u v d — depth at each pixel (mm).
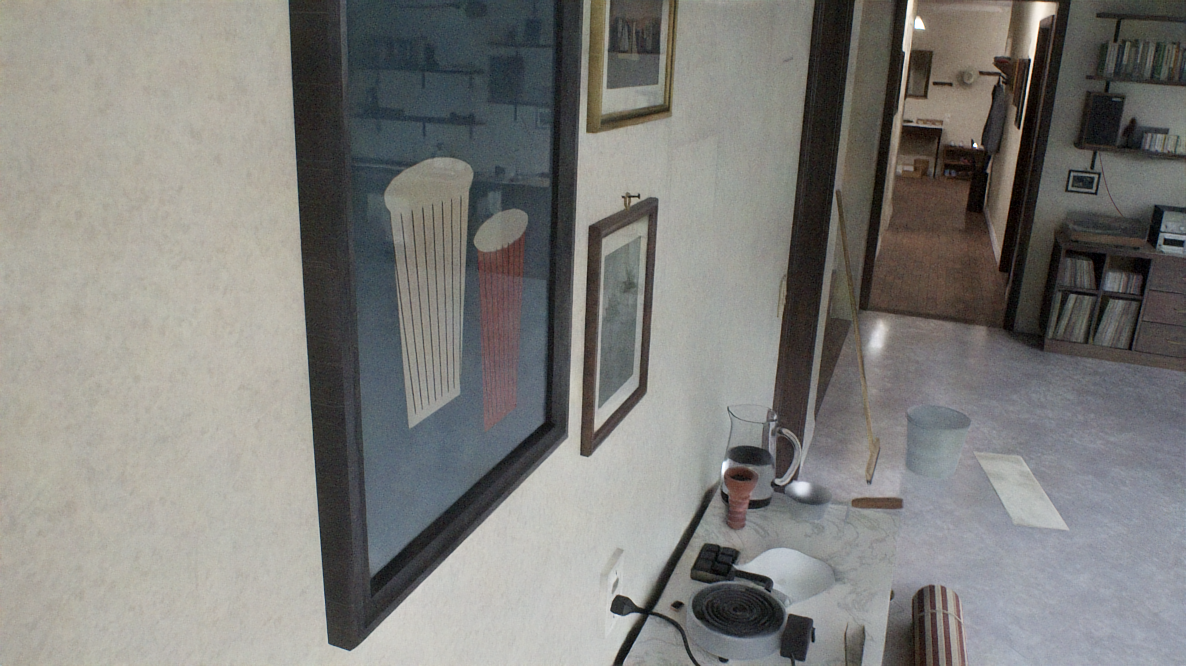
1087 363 5576
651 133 1241
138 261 453
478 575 911
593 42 975
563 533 1140
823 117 3444
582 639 1288
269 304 553
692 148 1461
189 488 510
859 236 6105
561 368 991
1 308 384
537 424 977
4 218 379
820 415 4632
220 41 482
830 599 1631
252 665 586
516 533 991
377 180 626
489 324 828
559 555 1138
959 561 3329
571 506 1154
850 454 4196
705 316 1739
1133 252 5357
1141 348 5507
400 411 702
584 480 1188
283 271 561
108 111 422
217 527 537
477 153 757
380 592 695
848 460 4133
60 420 422
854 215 6078
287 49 533
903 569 3268
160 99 450
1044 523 3611
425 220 695
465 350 791
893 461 4138
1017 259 6049
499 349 857
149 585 490
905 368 5367
